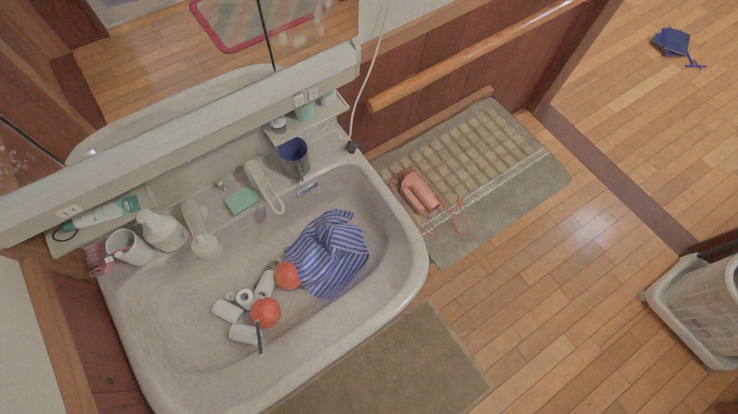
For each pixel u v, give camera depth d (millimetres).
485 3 1160
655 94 2246
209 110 707
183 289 1089
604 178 1997
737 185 2004
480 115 1598
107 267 937
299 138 1008
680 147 2094
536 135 2099
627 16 2517
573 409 1543
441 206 1417
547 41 1653
